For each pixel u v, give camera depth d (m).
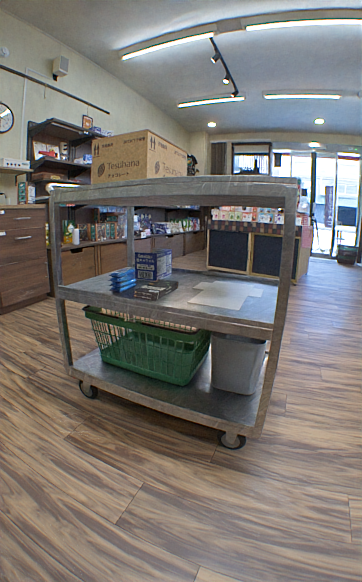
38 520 0.466
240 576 0.371
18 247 1.806
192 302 0.742
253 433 0.642
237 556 0.417
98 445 0.749
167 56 2.470
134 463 0.691
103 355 0.966
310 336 1.583
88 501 0.545
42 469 0.621
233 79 2.958
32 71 1.859
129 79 3.010
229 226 3.219
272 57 2.324
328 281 3.147
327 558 0.379
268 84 2.980
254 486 0.607
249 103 3.694
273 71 2.624
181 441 0.791
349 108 3.212
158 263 0.970
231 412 0.720
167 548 0.440
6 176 1.932
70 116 2.443
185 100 3.709
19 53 1.680
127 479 0.631
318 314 1.975
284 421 0.866
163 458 0.717
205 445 0.774
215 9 1.657
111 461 0.690
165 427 0.856
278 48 2.135
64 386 1.045
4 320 1.686
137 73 2.856
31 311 1.898
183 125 4.999
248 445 0.765
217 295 0.813
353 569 0.339
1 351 1.267
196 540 0.460
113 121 3.110
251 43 2.118
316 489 0.569
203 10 1.680
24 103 1.890
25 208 1.829
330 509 0.500
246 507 0.543
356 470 0.604
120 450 0.738
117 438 0.789
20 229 1.799
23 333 1.514
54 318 1.792
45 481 0.583
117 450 0.737
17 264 1.817
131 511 0.531
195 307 0.706
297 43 1.988
